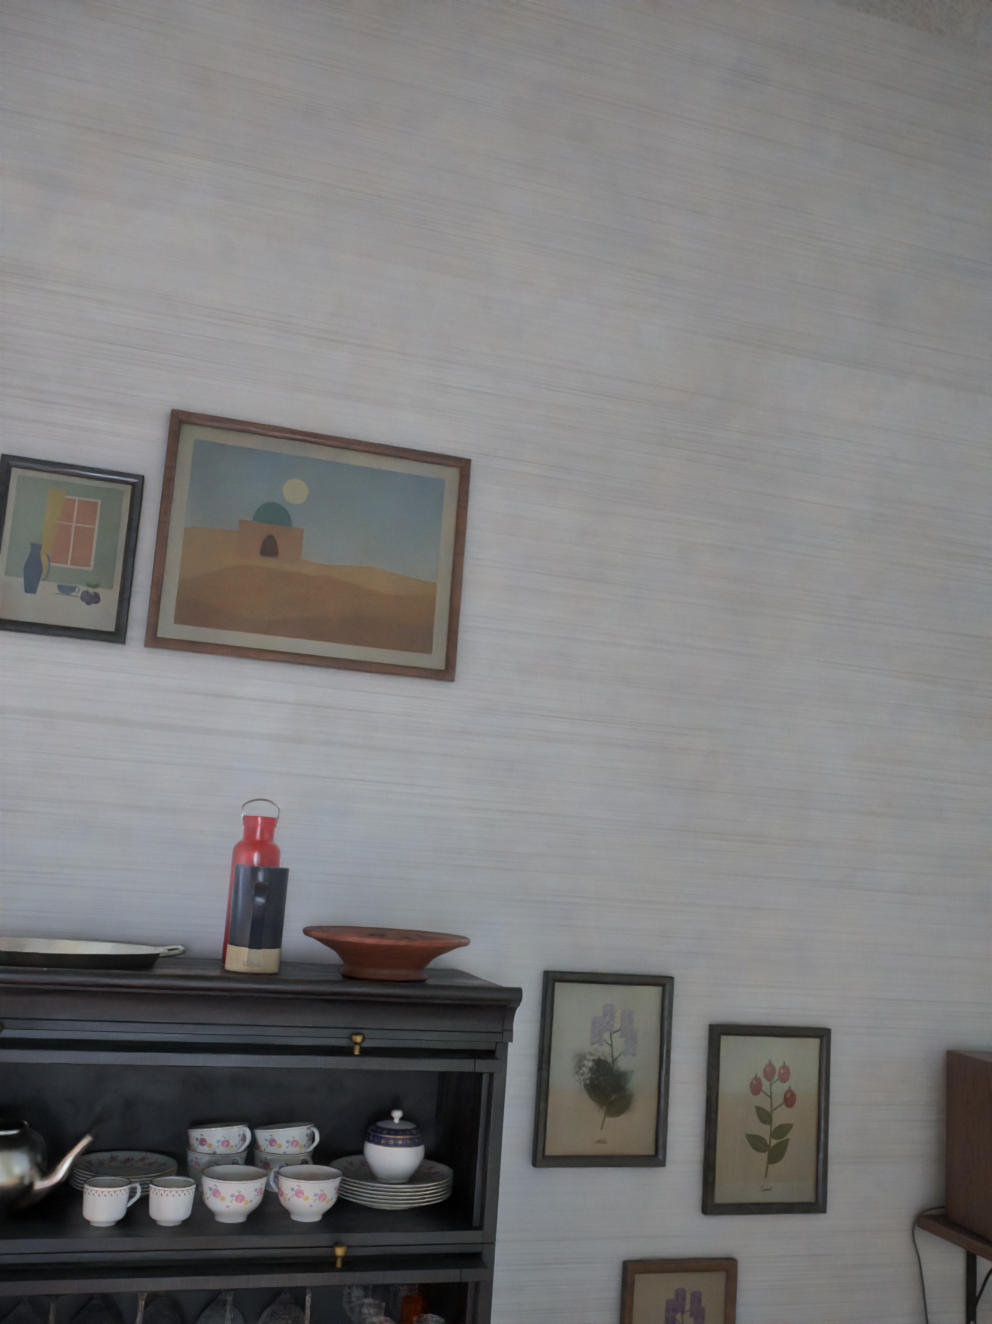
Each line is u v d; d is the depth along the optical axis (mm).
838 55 2604
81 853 1946
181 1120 1924
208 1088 1942
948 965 2393
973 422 2584
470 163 2311
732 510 2382
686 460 2366
